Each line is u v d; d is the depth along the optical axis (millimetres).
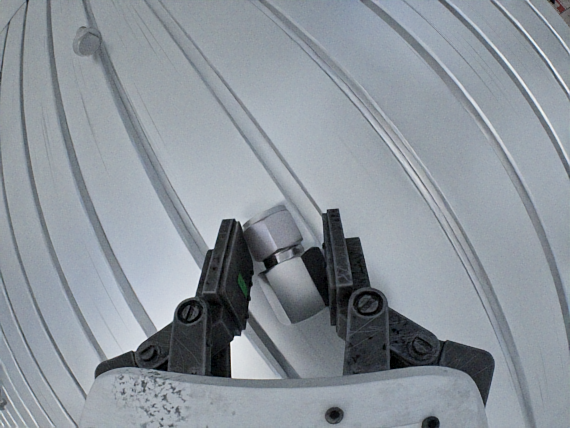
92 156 157
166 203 150
